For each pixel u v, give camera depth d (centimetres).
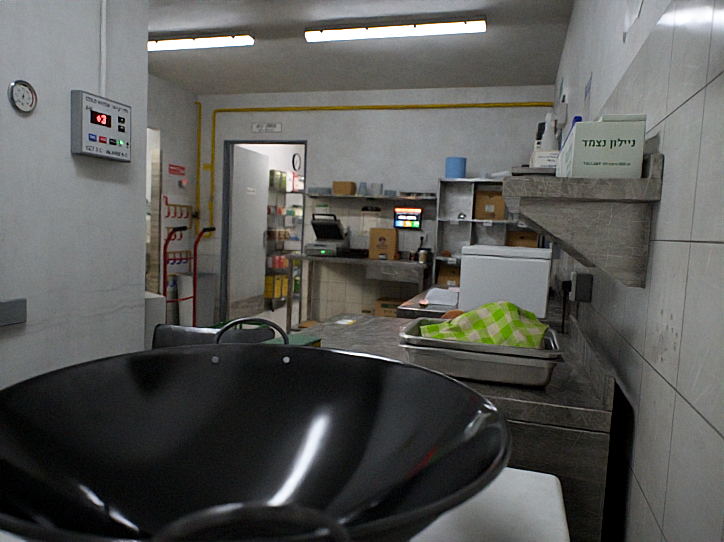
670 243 79.8
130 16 212.6
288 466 68.9
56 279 187.1
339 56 444.5
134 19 214.8
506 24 360.1
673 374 73.8
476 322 115.0
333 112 561.3
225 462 68.5
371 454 66.9
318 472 67.5
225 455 69.3
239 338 190.6
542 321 191.5
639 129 90.9
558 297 250.8
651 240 91.5
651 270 90.0
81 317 199.1
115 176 210.7
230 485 66.0
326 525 29.1
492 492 71.6
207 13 365.4
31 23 171.0
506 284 197.1
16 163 169.3
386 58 444.0
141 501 59.0
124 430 65.2
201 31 400.9
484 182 489.8
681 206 75.7
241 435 72.0
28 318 177.4
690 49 76.8
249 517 27.7
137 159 222.0
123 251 217.9
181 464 66.1
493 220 479.7
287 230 767.9
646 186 87.6
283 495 65.2
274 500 64.6
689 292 69.5
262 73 505.9
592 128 93.0
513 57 426.6
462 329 115.4
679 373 71.2
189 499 62.5
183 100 581.3
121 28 208.4
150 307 293.8
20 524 31.4
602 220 97.0
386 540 36.7
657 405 80.6
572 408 95.1
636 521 88.0
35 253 178.2
